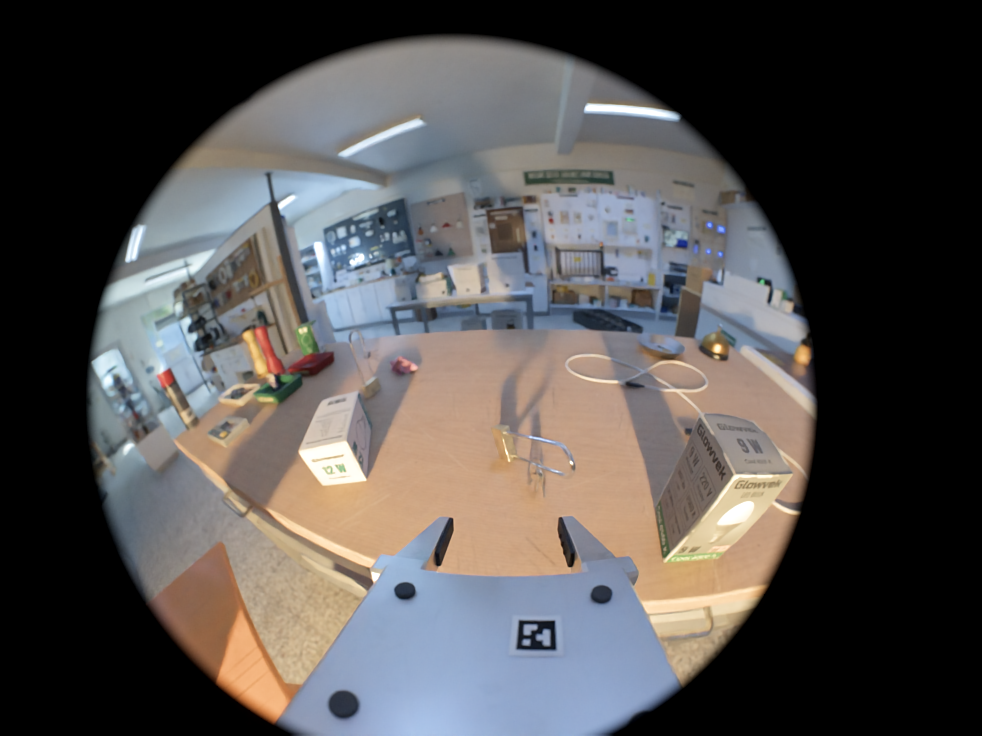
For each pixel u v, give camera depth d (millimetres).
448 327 3911
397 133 1965
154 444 1721
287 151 1661
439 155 2983
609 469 253
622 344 522
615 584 52
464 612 52
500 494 259
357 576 582
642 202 2518
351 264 4749
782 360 306
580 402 367
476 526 231
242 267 2429
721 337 383
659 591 131
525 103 1536
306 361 741
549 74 1008
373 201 3879
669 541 149
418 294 2054
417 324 4393
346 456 278
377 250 4439
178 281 3867
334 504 275
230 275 2505
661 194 2381
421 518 248
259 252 2203
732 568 112
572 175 2779
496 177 3171
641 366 427
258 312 2610
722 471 101
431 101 1469
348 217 4193
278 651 615
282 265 2272
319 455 271
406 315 4536
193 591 166
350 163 2579
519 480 270
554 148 2597
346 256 4668
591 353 502
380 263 4584
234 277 2563
